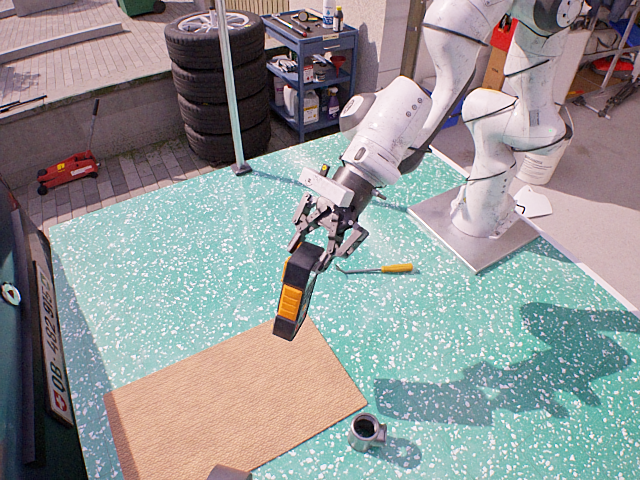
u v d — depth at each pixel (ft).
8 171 8.333
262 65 8.017
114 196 8.399
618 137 10.636
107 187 8.615
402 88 1.969
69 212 8.025
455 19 1.930
